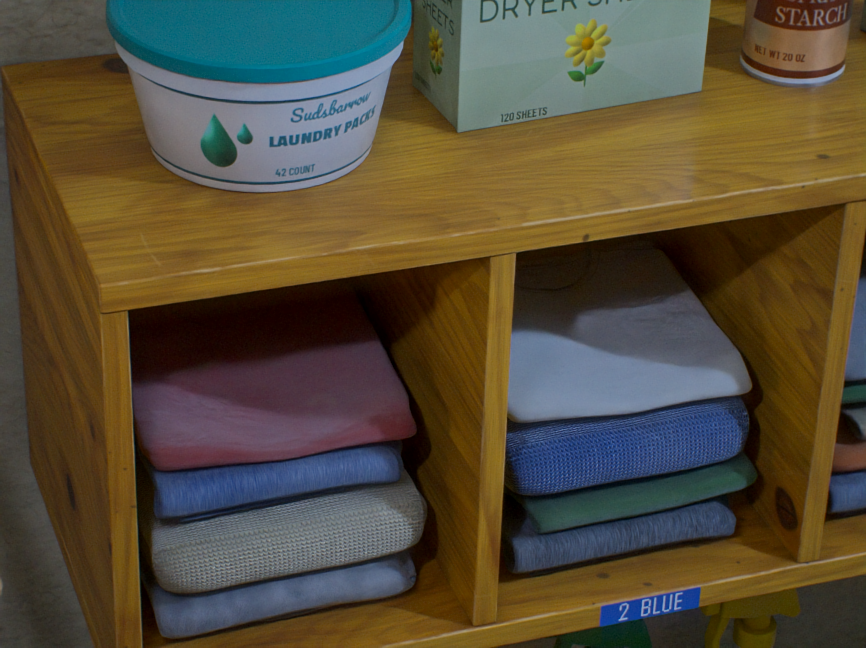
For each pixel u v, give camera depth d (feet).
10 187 5.031
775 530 5.147
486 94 4.664
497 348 4.506
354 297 5.128
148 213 4.367
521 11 4.598
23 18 4.869
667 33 4.764
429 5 4.697
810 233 4.774
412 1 5.146
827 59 4.888
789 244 4.872
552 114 4.753
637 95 4.814
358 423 4.684
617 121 4.749
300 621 4.853
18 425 5.365
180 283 4.190
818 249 4.751
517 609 4.905
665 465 4.945
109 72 4.883
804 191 4.550
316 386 4.834
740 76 4.945
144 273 4.177
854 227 4.645
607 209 4.427
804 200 4.561
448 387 4.766
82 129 4.655
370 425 4.680
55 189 4.446
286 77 4.245
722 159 4.616
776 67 4.894
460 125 4.678
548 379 4.902
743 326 5.144
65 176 4.484
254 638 4.802
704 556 5.080
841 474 5.168
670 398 4.889
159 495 4.572
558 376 4.927
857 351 5.056
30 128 4.654
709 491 5.006
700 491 4.997
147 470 4.653
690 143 4.672
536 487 4.860
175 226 4.327
